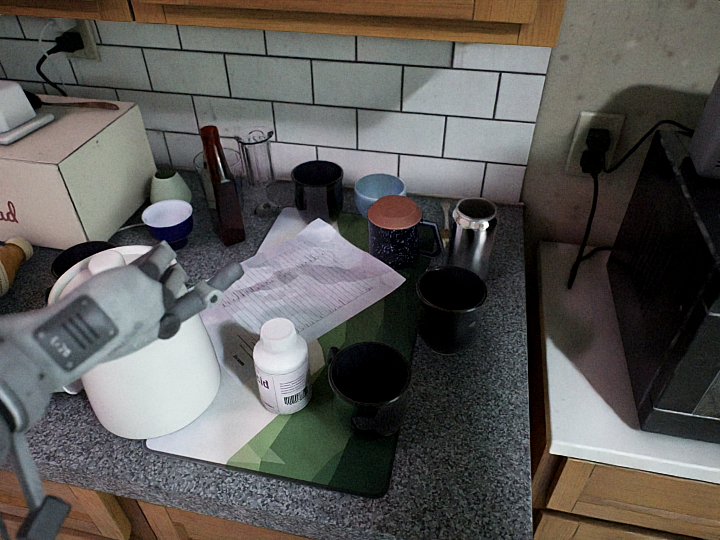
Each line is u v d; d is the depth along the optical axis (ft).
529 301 3.684
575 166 3.018
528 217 3.306
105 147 2.830
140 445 2.005
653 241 2.401
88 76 3.304
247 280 2.710
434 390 2.190
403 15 1.716
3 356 0.979
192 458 1.958
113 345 1.164
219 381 2.190
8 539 1.011
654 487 2.423
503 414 2.100
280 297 2.612
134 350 1.241
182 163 3.570
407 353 2.336
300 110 3.149
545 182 3.136
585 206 3.179
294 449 1.983
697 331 1.880
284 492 1.862
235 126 3.308
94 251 2.472
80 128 2.802
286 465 1.934
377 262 2.748
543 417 2.710
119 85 3.298
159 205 2.908
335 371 1.903
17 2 2.040
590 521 2.755
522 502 1.829
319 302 2.584
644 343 2.349
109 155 2.870
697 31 2.500
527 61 2.714
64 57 3.257
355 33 1.850
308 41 2.884
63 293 1.842
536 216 3.290
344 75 2.960
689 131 2.526
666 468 2.238
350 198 3.305
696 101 2.690
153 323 1.236
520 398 2.157
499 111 2.905
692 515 2.536
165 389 1.912
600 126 2.849
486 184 3.197
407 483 1.884
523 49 2.683
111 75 3.266
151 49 3.108
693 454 2.235
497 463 1.941
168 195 2.985
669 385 2.065
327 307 2.557
